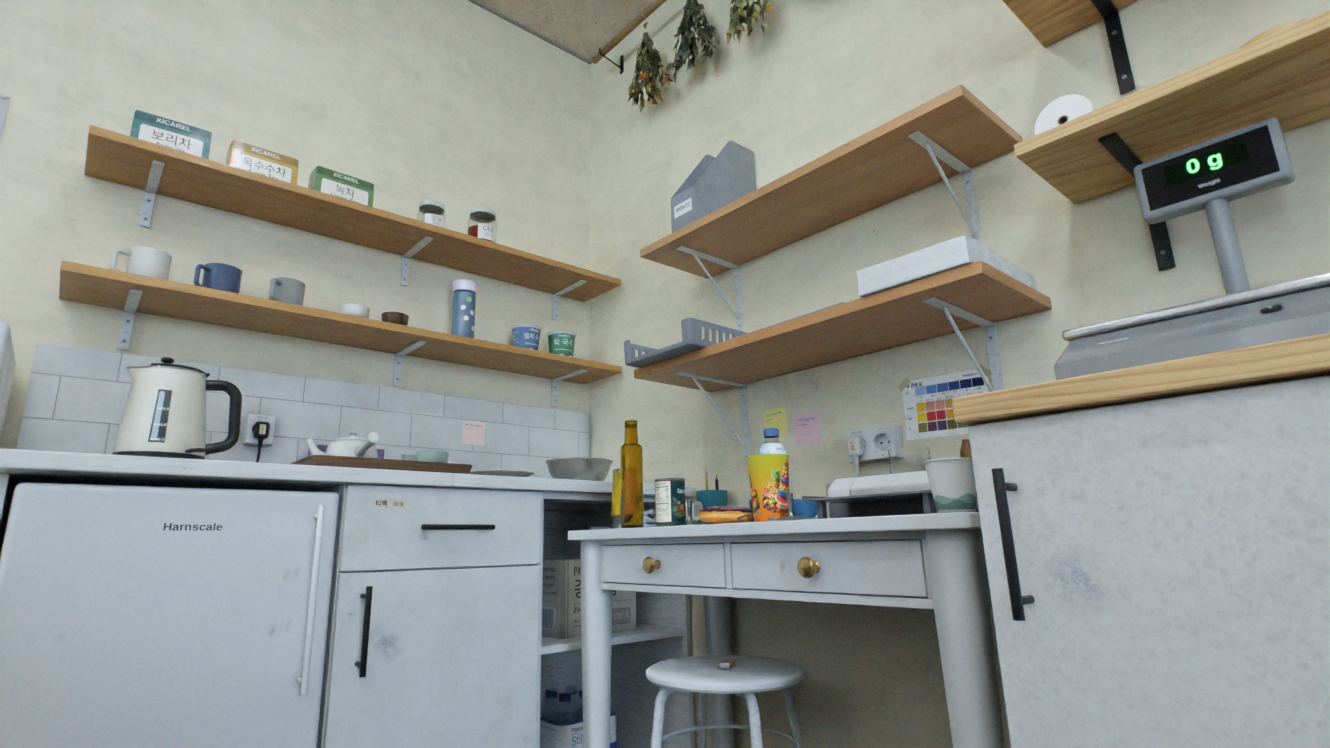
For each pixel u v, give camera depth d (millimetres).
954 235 1505
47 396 1504
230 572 1233
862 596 1049
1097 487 743
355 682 1329
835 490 1344
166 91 1788
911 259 1235
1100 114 1061
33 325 1521
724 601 1788
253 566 1258
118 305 1600
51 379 1514
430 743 1396
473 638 1497
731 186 1906
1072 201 1310
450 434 2096
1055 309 1325
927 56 1621
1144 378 711
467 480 1544
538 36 2667
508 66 2547
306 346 1886
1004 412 813
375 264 2061
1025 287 1256
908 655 1447
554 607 1796
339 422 1892
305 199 1767
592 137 2733
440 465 1574
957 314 1337
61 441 1504
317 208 1815
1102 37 1331
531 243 2452
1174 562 683
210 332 1742
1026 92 1429
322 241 1972
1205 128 1083
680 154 2286
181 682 1157
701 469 1997
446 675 1444
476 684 1481
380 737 1338
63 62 1655
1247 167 1004
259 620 1247
